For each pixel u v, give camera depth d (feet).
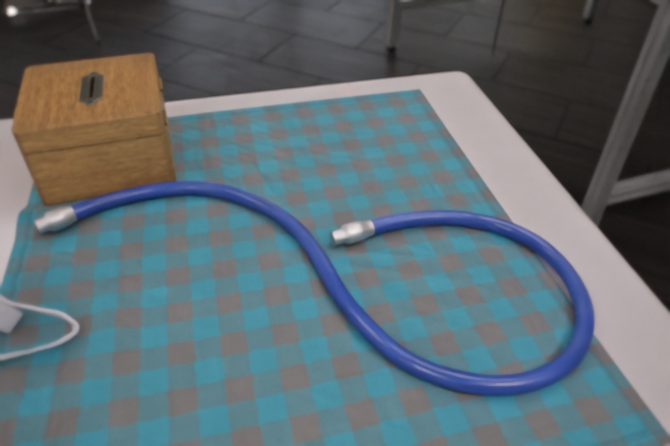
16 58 7.795
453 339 1.355
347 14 9.077
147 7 9.179
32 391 1.237
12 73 7.476
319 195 1.750
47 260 1.530
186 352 1.318
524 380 1.225
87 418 1.192
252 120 2.064
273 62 7.809
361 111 2.121
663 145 6.427
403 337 1.357
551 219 1.686
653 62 3.821
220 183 1.788
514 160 1.906
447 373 1.234
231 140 1.967
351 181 1.804
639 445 1.164
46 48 8.034
